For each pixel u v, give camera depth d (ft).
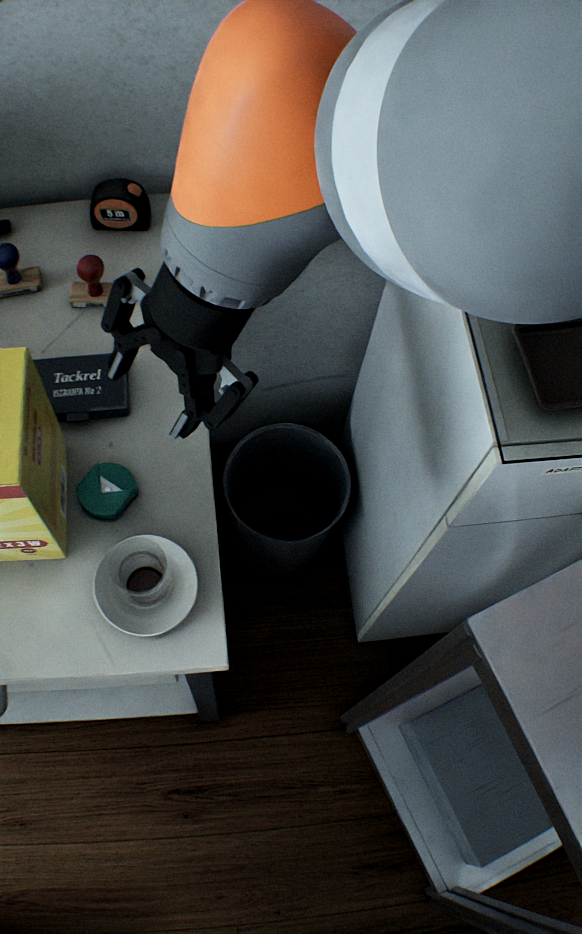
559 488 2.892
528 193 0.755
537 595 2.481
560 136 0.709
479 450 2.732
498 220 0.788
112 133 3.002
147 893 4.774
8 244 2.862
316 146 1.005
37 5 2.386
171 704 4.636
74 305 3.013
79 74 2.700
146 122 2.972
